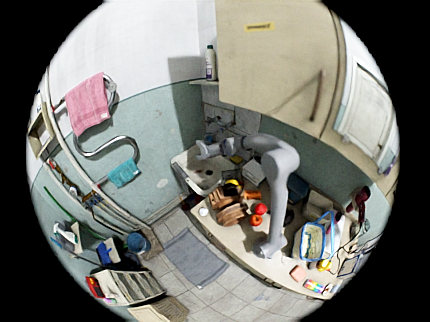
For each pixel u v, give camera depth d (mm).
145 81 565
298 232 352
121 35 259
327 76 101
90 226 547
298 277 198
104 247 508
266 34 132
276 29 110
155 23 337
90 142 456
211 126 1059
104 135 523
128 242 802
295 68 143
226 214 414
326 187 465
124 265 679
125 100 536
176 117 873
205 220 516
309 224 339
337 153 358
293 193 485
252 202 574
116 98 486
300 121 194
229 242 426
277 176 209
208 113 994
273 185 232
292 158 208
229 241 430
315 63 105
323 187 484
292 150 216
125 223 906
